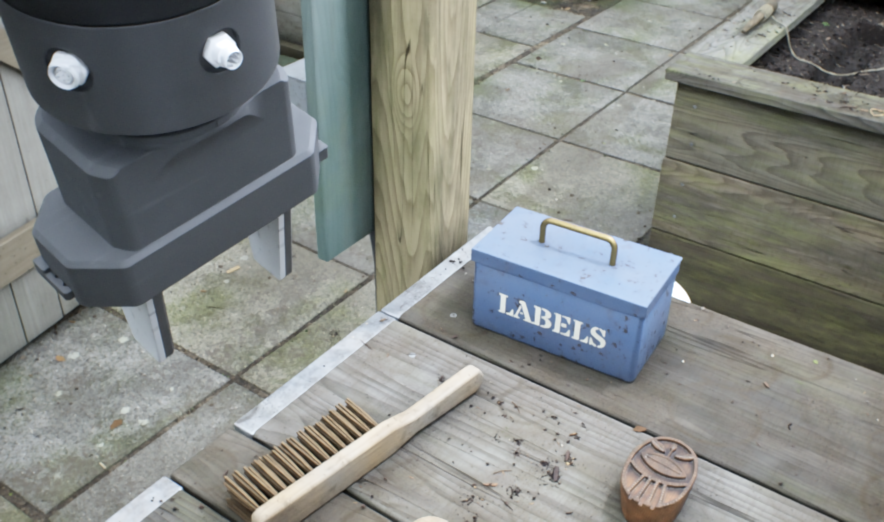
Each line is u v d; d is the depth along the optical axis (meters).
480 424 0.897
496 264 0.964
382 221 1.157
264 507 0.764
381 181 1.125
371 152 1.118
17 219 2.091
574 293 0.928
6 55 1.927
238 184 0.363
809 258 2.139
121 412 2.055
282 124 0.363
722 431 0.894
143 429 2.013
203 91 0.298
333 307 2.397
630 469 0.807
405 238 1.147
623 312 0.909
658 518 0.779
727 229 2.228
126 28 0.272
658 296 0.919
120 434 1.999
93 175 0.316
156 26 0.274
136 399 2.091
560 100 3.483
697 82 2.079
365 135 1.096
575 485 0.834
